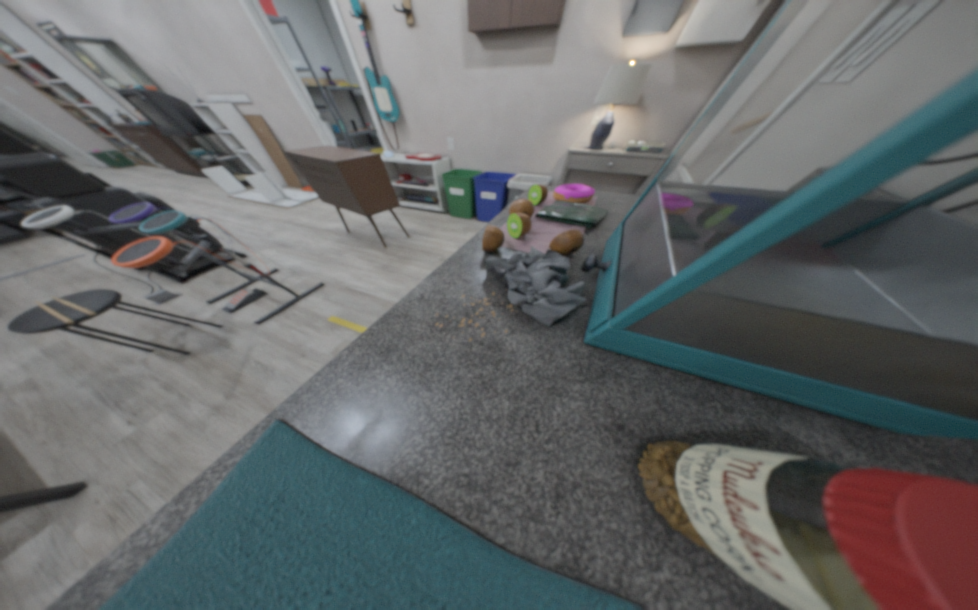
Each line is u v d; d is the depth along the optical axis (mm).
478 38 1366
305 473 150
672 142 1458
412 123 1960
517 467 155
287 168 2975
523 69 1413
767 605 113
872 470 75
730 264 97
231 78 2220
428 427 174
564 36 1240
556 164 1827
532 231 415
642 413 180
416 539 127
